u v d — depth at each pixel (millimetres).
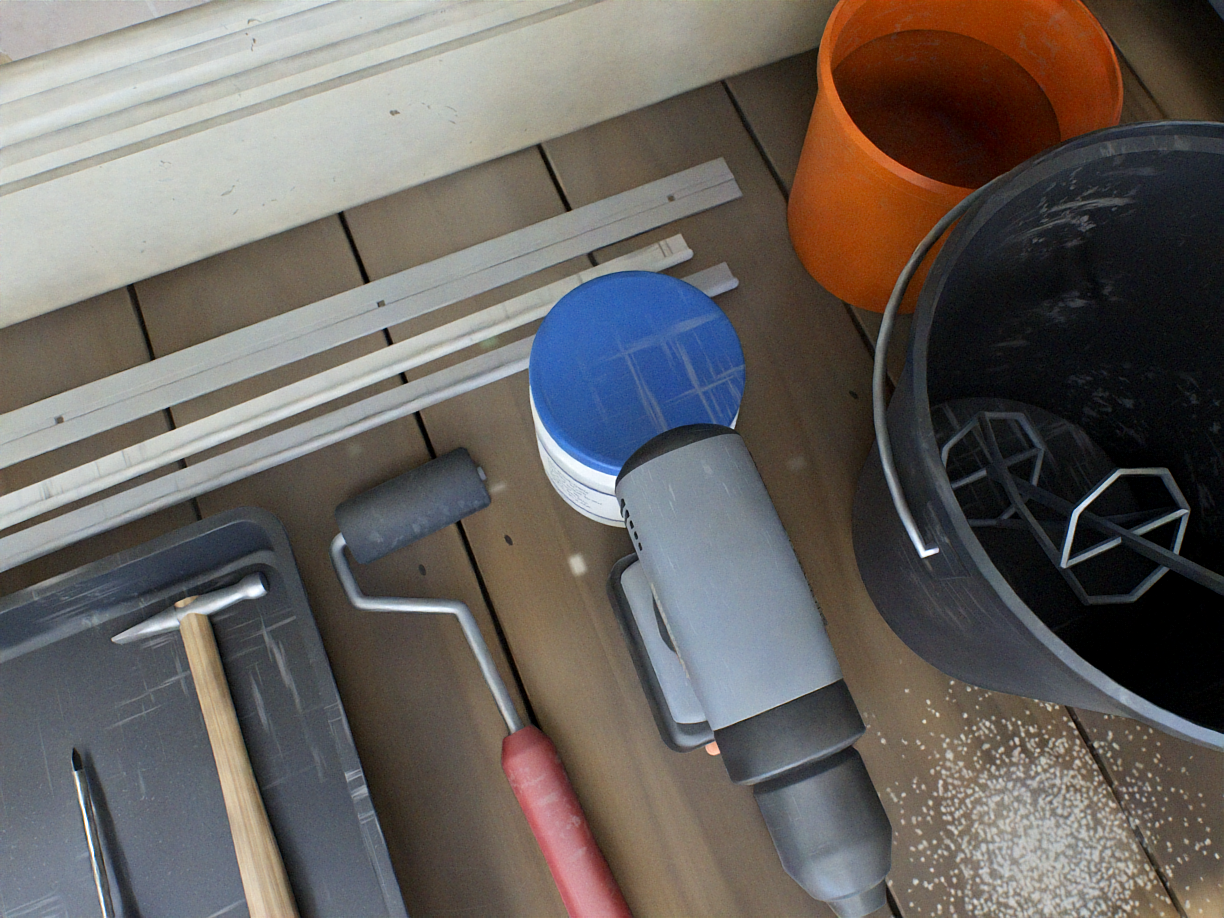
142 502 592
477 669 564
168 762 540
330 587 578
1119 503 602
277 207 626
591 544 590
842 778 347
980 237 416
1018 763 553
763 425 618
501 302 643
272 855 512
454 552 587
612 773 547
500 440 611
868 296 626
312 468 602
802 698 348
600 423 485
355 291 640
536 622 574
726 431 384
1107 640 574
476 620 574
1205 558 544
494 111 627
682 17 619
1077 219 457
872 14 562
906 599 492
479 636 549
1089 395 590
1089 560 589
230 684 554
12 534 584
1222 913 530
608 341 500
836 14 523
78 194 545
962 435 563
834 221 580
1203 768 555
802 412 622
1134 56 722
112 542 584
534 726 537
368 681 560
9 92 479
